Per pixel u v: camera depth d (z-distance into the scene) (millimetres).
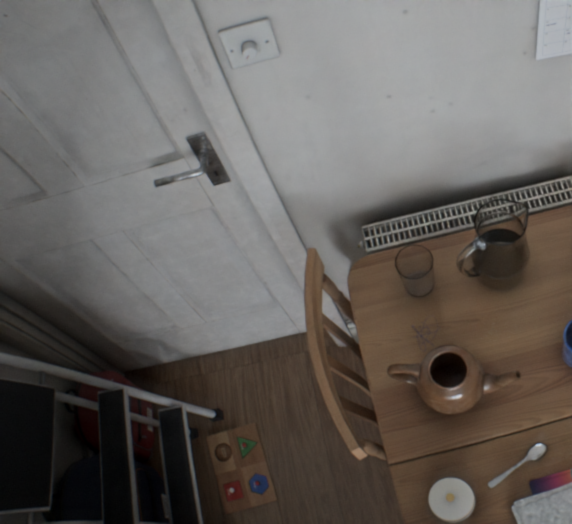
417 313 1355
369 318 1343
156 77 1047
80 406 1576
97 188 1214
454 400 1166
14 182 1113
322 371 1155
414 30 1094
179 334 1848
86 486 1405
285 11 967
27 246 1276
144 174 1237
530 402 1268
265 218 1379
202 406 1928
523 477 1190
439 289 1385
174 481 1586
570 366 1301
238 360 2021
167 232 1428
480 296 1381
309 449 1890
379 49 1104
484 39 1164
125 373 1957
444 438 1223
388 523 1790
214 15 920
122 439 1422
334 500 1813
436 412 1249
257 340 2036
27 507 1118
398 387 1271
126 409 1468
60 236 1291
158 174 1253
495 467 1198
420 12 1064
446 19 1095
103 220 1303
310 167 1307
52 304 1496
